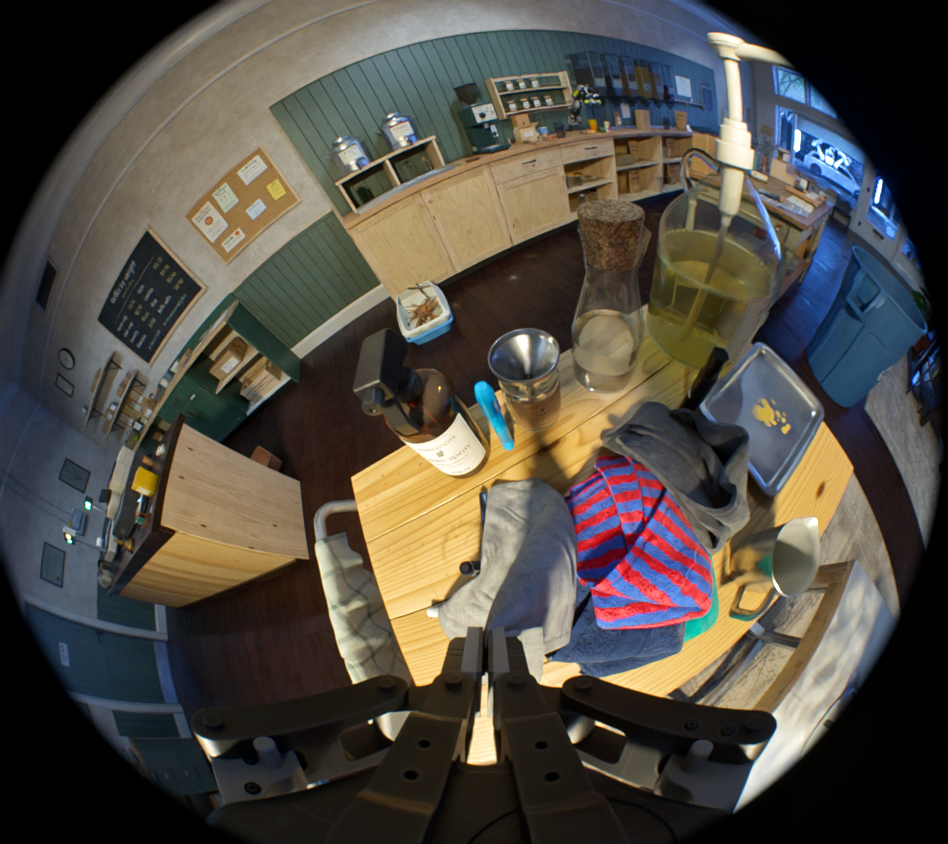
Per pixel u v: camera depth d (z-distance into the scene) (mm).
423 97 1118
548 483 305
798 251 831
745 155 78
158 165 560
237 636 1143
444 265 1943
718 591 168
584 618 181
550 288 1726
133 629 912
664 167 2001
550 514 217
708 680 426
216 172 931
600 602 172
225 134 742
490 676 59
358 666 223
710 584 132
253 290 1784
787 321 911
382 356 179
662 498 199
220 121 634
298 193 1408
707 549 157
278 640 1073
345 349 2219
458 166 1397
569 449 316
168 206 861
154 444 1875
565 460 311
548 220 1907
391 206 1441
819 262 858
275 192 1302
